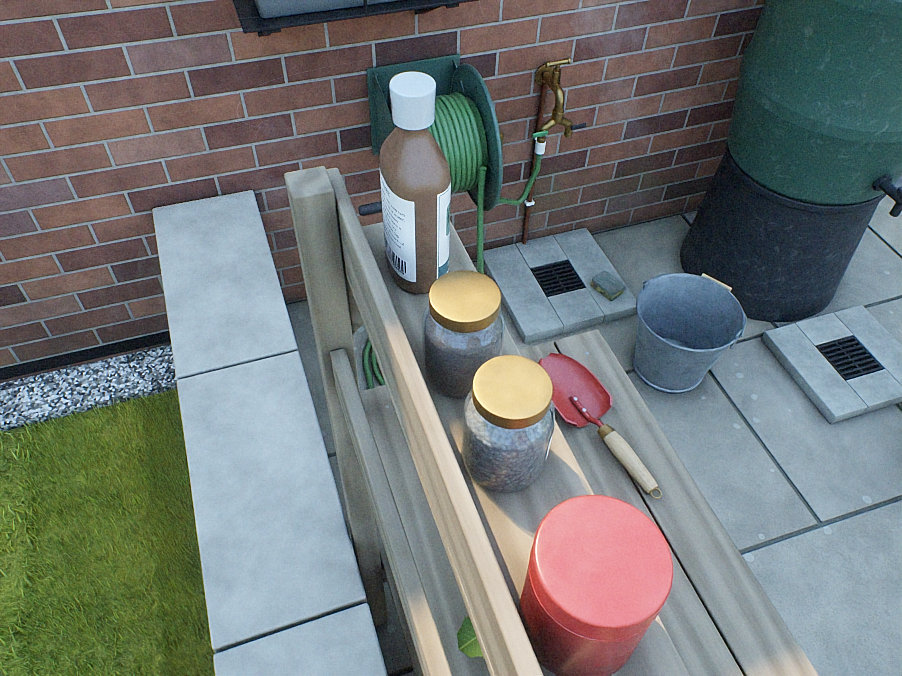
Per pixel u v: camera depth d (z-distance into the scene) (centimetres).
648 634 59.3
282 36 174.5
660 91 225.6
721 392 218.6
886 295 245.9
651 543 51.3
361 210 185.1
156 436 215.3
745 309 236.5
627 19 203.0
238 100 182.4
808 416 213.7
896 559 186.3
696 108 235.8
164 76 172.3
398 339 66.6
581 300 236.1
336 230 81.1
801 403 216.7
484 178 178.1
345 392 91.0
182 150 187.3
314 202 77.4
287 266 226.9
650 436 110.4
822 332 229.4
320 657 123.1
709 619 93.1
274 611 127.9
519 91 208.2
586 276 243.2
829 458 204.8
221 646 124.3
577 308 233.8
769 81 190.7
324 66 183.4
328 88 188.0
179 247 186.2
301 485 143.6
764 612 93.8
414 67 191.1
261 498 141.6
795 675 89.1
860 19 166.4
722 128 246.4
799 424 211.8
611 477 105.8
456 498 56.4
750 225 218.9
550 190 240.6
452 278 69.0
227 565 133.0
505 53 197.8
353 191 214.3
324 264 84.2
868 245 261.7
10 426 215.5
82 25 159.0
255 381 159.6
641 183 252.8
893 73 171.6
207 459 146.9
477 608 56.8
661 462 107.5
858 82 175.2
